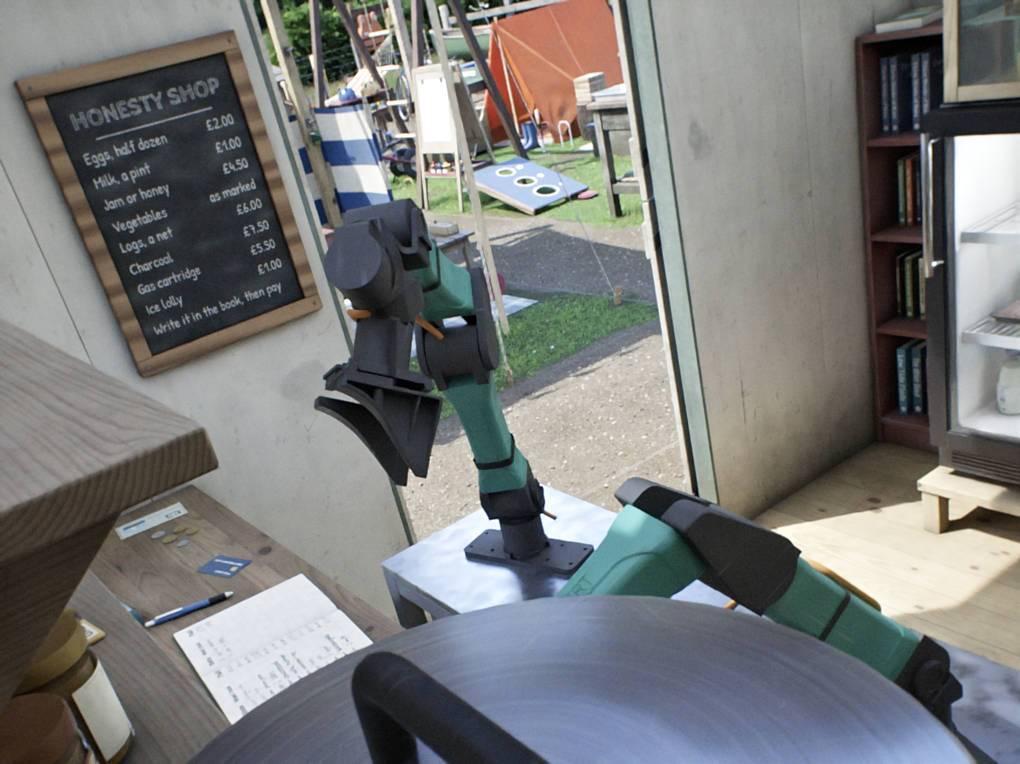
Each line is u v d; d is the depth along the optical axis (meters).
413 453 0.988
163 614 1.638
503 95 11.169
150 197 1.942
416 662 0.340
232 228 2.043
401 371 0.989
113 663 0.854
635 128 2.696
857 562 2.905
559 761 0.275
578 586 0.766
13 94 1.790
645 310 5.278
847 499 3.212
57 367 0.579
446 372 1.267
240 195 2.036
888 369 3.395
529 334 5.361
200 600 1.682
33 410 0.513
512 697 0.305
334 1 10.083
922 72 2.884
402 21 12.253
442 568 1.544
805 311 3.121
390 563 1.595
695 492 3.196
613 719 0.286
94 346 1.965
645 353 4.738
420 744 0.296
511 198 7.944
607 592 0.750
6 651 0.475
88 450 0.441
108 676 0.837
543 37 10.643
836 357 3.263
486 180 8.230
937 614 2.631
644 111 2.655
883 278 3.255
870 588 2.786
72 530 0.419
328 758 0.302
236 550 1.816
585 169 8.962
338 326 2.243
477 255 7.131
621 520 0.786
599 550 0.782
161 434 0.439
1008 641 2.487
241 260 2.069
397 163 10.664
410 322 1.023
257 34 1.994
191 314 2.039
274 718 0.334
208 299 2.051
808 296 3.111
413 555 1.601
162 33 1.899
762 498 3.235
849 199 3.102
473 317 1.255
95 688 0.702
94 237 1.896
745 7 2.677
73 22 1.815
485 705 0.305
